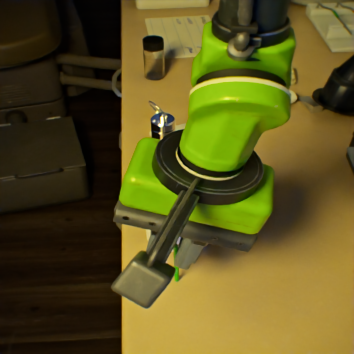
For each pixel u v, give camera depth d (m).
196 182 0.304
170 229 0.273
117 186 1.730
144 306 0.267
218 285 0.454
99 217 1.622
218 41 0.251
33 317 1.349
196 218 0.339
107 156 1.850
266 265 0.471
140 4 0.883
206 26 0.264
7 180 1.526
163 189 0.324
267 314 0.432
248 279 0.459
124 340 0.415
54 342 1.294
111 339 1.301
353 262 0.473
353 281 0.457
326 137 0.616
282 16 0.242
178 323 0.425
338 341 0.413
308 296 0.445
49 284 1.428
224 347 0.409
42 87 1.862
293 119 0.644
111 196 1.693
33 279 1.441
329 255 0.479
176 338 0.415
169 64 0.747
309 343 0.412
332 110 0.630
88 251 1.517
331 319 0.428
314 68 0.739
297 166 0.576
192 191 0.296
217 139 0.291
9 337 1.305
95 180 1.753
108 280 1.438
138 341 0.413
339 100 0.628
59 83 1.900
